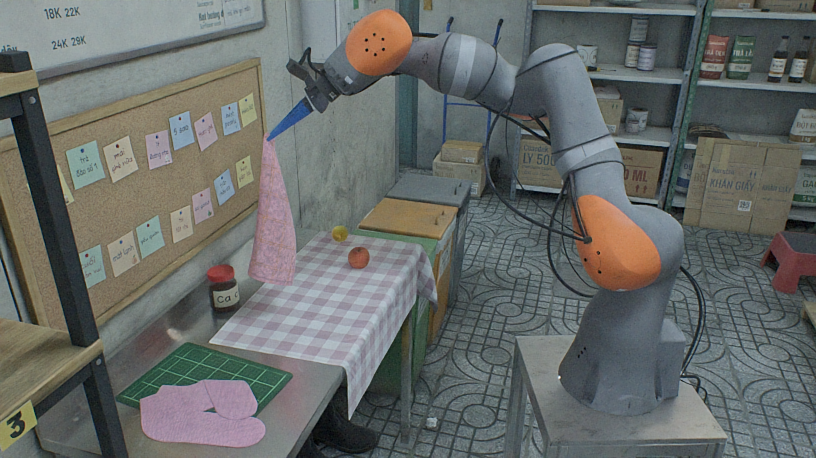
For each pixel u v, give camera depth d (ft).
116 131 4.093
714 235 12.731
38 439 3.848
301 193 7.073
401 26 4.317
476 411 7.873
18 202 3.443
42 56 3.473
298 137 6.810
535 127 13.674
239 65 5.385
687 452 4.298
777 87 11.863
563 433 4.265
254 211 6.084
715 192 12.801
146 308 4.688
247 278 5.665
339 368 4.480
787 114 13.291
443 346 9.137
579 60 4.304
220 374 4.393
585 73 4.298
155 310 4.796
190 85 4.761
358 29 4.346
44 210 2.399
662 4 12.899
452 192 9.596
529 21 12.657
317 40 6.547
